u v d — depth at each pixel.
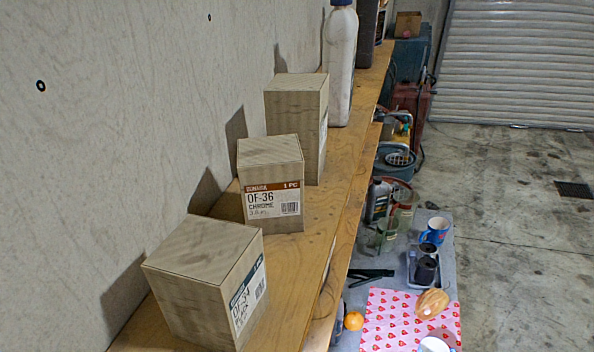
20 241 0.268
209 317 0.324
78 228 0.319
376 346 1.206
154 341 0.384
